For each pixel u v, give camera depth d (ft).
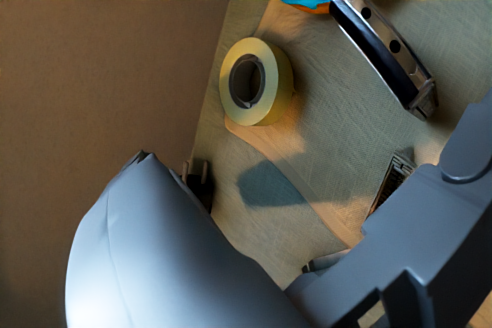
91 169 1.283
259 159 0.747
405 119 0.500
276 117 0.668
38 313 1.295
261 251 0.773
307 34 0.616
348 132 0.584
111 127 1.278
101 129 1.239
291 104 0.666
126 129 1.350
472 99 0.396
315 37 0.604
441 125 0.450
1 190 0.917
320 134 0.626
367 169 0.565
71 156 1.166
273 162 0.714
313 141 0.639
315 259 0.661
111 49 1.099
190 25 1.347
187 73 1.480
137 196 0.187
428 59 0.447
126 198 0.193
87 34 0.979
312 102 0.631
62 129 1.077
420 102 0.257
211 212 0.882
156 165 0.236
